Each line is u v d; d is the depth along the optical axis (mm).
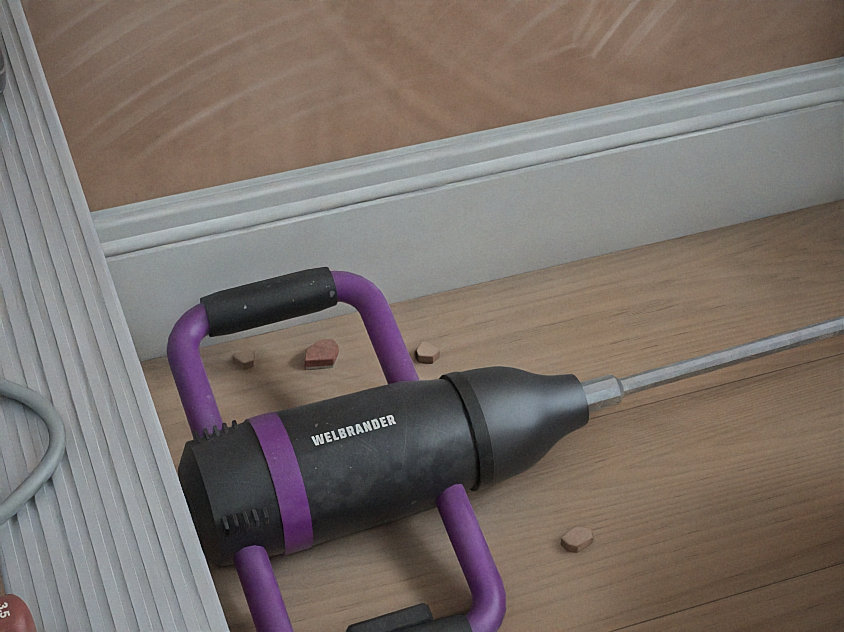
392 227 1369
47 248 725
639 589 1221
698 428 1334
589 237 1456
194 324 1275
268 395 1351
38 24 1154
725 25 1371
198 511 1174
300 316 1401
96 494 628
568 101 1368
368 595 1212
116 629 584
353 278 1309
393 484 1198
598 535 1256
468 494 1282
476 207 1386
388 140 1331
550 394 1250
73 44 1174
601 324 1417
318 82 1269
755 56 1406
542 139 1369
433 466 1204
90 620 586
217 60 1225
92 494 628
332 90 1279
